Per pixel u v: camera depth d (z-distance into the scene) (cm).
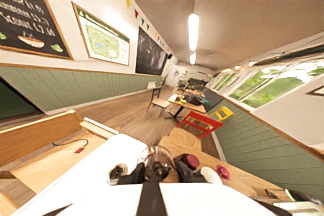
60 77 103.7
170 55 335.7
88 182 27.1
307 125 65.4
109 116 143.7
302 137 64.0
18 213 19.4
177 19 140.9
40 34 75.3
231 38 155.2
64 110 129.2
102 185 27.2
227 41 168.6
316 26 93.1
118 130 119.6
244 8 93.6
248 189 36.5
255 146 87.9
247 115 119.9
